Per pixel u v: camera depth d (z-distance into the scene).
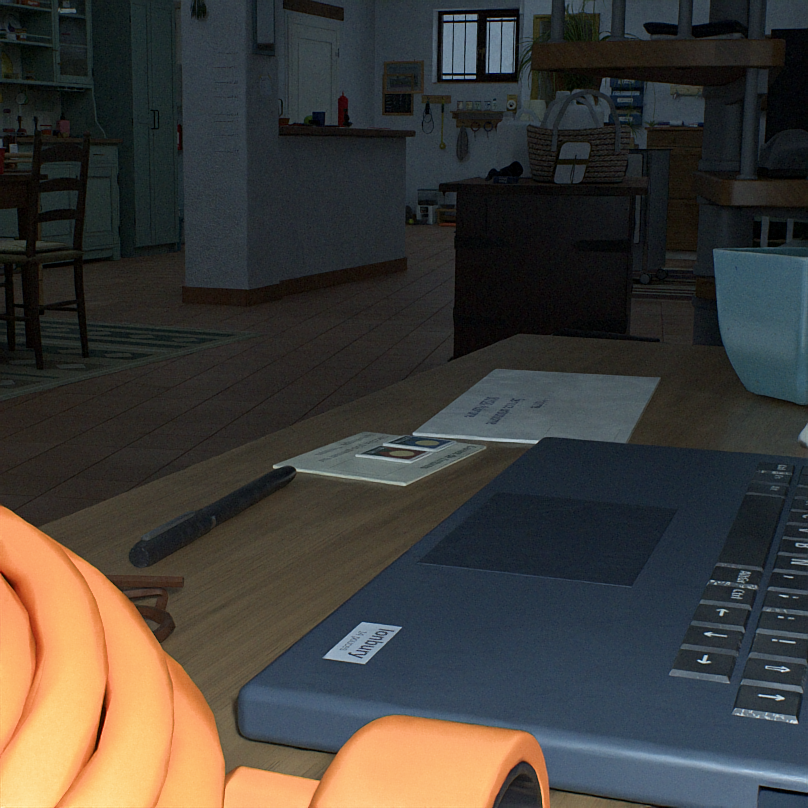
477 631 0.390
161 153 10.983
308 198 8.469
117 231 10.507
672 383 0.903
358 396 5.035
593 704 0.340
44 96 10.295
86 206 10.120
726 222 2.833
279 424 4.521
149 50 10.694
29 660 0.159
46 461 3.964
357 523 0.562
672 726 0.328
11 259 5.451
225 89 7.559
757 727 0.328
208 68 7.576
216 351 6.065
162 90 10.924
